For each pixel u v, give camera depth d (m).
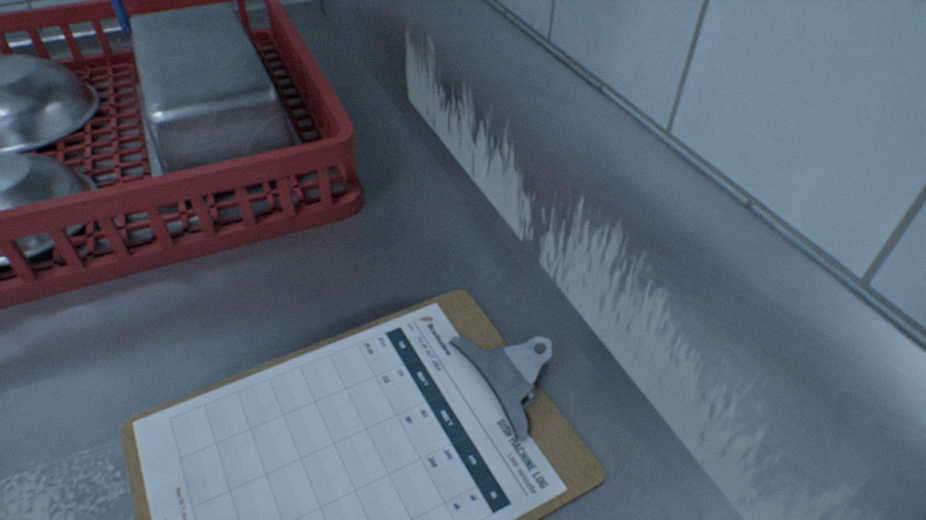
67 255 0.583
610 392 0.529
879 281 0.306
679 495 0.464
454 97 0.662
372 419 0.503
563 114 0.484
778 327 0.337
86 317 0.583
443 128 0.719
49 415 0.507
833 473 0.330
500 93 0.559
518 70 0.533
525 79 0.524
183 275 0.624
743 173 0.365
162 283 0.616
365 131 0.822
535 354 0.528
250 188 0.730
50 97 0.771
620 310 0.479
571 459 0.480
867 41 0.277
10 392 0.522
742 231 0.364
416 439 0.490
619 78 0.445
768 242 0.352
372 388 0.524
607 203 0.452
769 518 0.389
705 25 0.358
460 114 0.660
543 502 0.455
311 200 0.697
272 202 0.693
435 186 0.737
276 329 0.575
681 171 0.401
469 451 0.483
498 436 0.493
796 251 0.341
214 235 0.635
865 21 0.275
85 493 0.460
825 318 0.323
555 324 0.584
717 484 0.428
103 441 0.491
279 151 0.612
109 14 0.892
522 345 0.537
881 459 0.300
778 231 0.354
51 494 0.459
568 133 0.475
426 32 0.681
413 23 0.709
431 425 0.499
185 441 0.487
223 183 0.598
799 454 0.349
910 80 0.265
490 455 0.481
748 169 0.361
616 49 0.438
